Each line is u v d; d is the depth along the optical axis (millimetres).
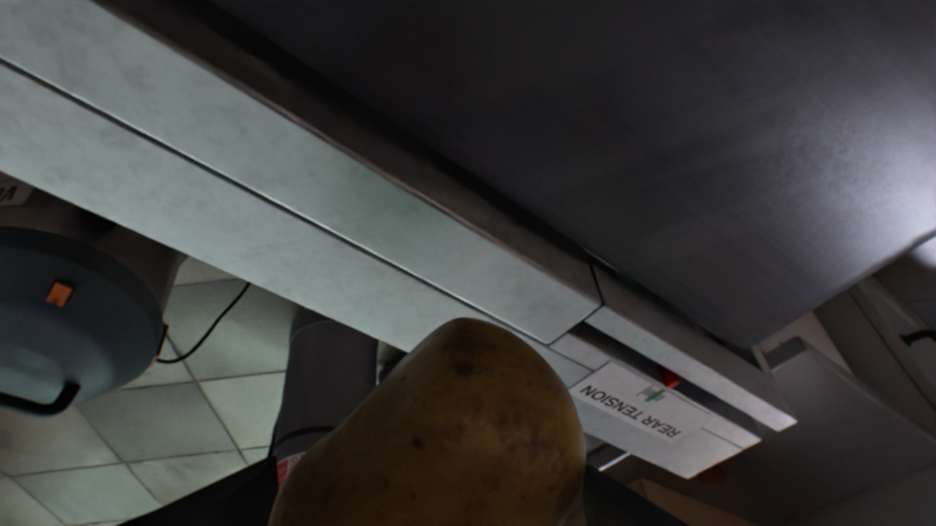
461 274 227
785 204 237
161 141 183
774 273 263
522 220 242
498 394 147
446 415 143
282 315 1507
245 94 175
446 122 204
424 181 209
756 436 319
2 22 158
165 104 175
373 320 241
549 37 187
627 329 255
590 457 922
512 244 224
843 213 242
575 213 233
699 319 280
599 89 200
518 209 245
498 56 190
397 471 143
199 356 1589
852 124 215
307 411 1291
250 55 185
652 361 290
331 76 191
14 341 866
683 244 248
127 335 943
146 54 165
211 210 201
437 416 144
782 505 1014
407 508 141
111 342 925
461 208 214
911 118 215
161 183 193
